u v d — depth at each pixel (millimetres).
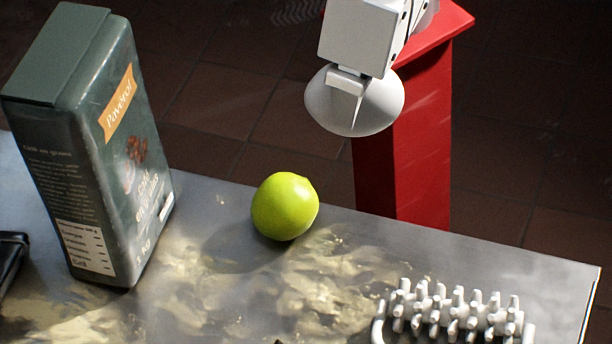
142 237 1186
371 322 1158
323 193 2413
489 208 2350
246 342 1155
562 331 1134
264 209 1197
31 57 1050
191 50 2732
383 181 1645
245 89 2632
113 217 1123
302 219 1196
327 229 1240
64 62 1042
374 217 1246
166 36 2771
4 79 2718
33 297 1213
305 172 2453
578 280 1172
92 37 1062
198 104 2613
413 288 1181
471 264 1195
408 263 1202
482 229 2316
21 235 1214
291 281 1199
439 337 1141
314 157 2481
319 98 912
